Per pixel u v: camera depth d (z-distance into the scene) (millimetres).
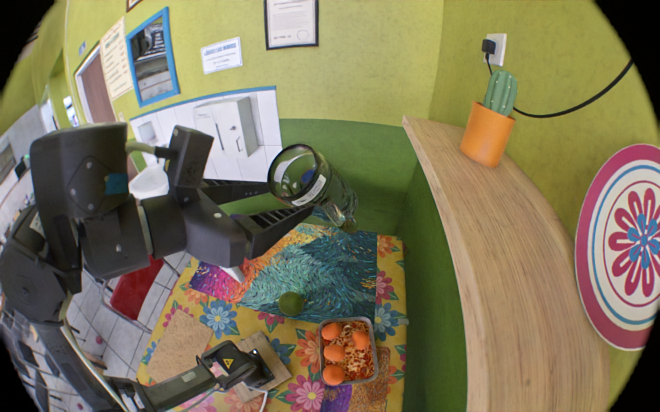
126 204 101
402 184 1064
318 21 565
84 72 613
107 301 1078
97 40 403
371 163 1013
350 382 381
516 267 116
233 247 139
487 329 87
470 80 393
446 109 582
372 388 389
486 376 66
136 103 872
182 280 607
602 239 64
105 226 79
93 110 949
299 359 454
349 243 743
